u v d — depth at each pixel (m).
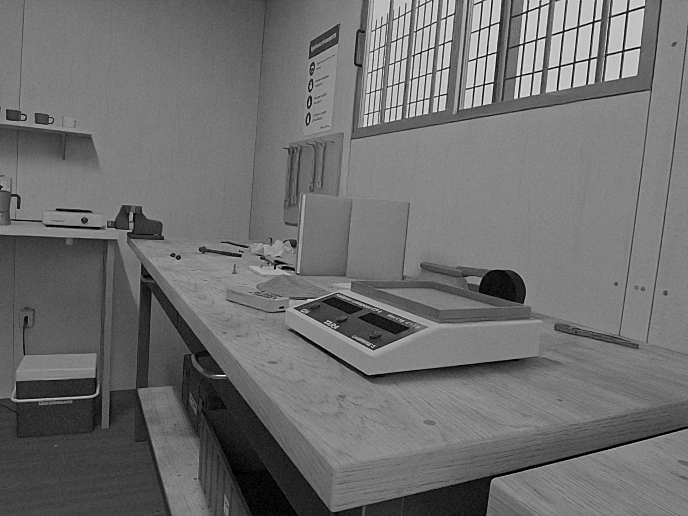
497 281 1.020
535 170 1.088
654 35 0.854
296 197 2.260
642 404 0.538
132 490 1.798
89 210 2.318
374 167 1.695
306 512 0.534
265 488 1.444
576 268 0.989
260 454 0.672
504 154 1.171
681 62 0.817
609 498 0.341
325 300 0.742
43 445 2.046
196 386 1.787
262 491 1.427
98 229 2.229
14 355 2.454
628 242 0.894
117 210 2.593
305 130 2.227
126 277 2.653
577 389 0.573
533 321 0.660
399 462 0.384
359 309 0.680
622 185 0.907
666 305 0.830
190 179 2.742
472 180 1.265
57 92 2.402
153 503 1.734
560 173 1.029
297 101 2.332
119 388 2.704
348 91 1.880
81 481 1.820
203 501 1.370
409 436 0.417
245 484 1.455
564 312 1.011
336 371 0.569
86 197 2.518
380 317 0.637
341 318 0.650
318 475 0.382
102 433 2.202
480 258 1.232
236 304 0.887
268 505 1.362
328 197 1.333
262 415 0.500
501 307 0.645
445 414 0.470
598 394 0.561
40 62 2.353
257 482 1.471
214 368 0.912
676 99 0.823
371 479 0.374
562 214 1.022
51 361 2.196
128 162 2.588
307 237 1.310
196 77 2.689
